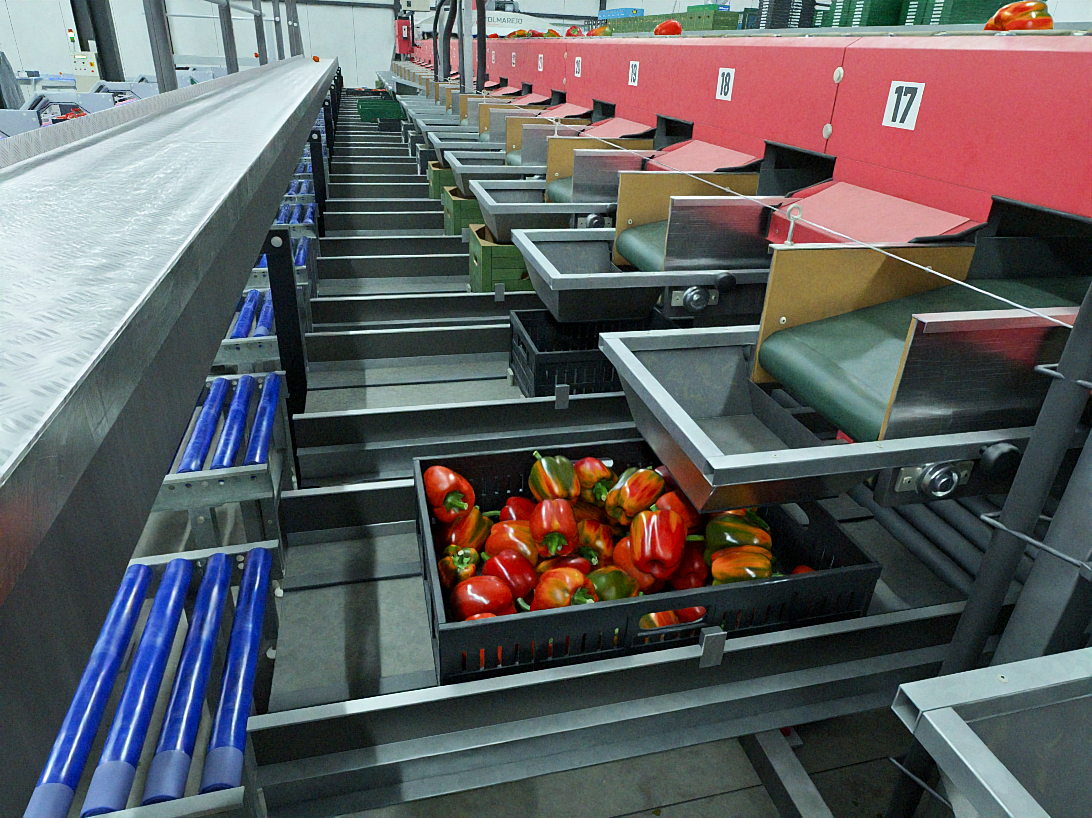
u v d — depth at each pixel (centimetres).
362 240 277.3
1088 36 104.4
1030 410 96.3
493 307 223.3
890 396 90.3
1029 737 55.7
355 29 1746.7
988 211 118.9
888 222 132.4
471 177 280.5
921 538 131.5
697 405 120.0
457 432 154.6
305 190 411.6
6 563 41.9
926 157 131.6
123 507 62.3
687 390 120.2
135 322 68.3
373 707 81.6
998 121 116.2
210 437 157.9
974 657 85.1
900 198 138.2
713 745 202.5
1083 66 101.9
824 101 159.1
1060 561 75.5
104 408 58.9
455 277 262.5
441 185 355.6
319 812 85.7
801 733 207.4
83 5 1393.4
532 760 93.3
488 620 84.8
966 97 122.0
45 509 47.3
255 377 185.0
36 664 45.0
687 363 121.2
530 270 177.4
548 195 248.1
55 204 132.5
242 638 102.8
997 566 79.5
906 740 206.7
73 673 50.1
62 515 50.3
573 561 107.5
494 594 98.9
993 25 132.4
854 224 136.2
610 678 90.5
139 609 110.7
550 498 114.0
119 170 167.5
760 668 96.9
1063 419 70.8
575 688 89.7
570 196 226.0
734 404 121.5
